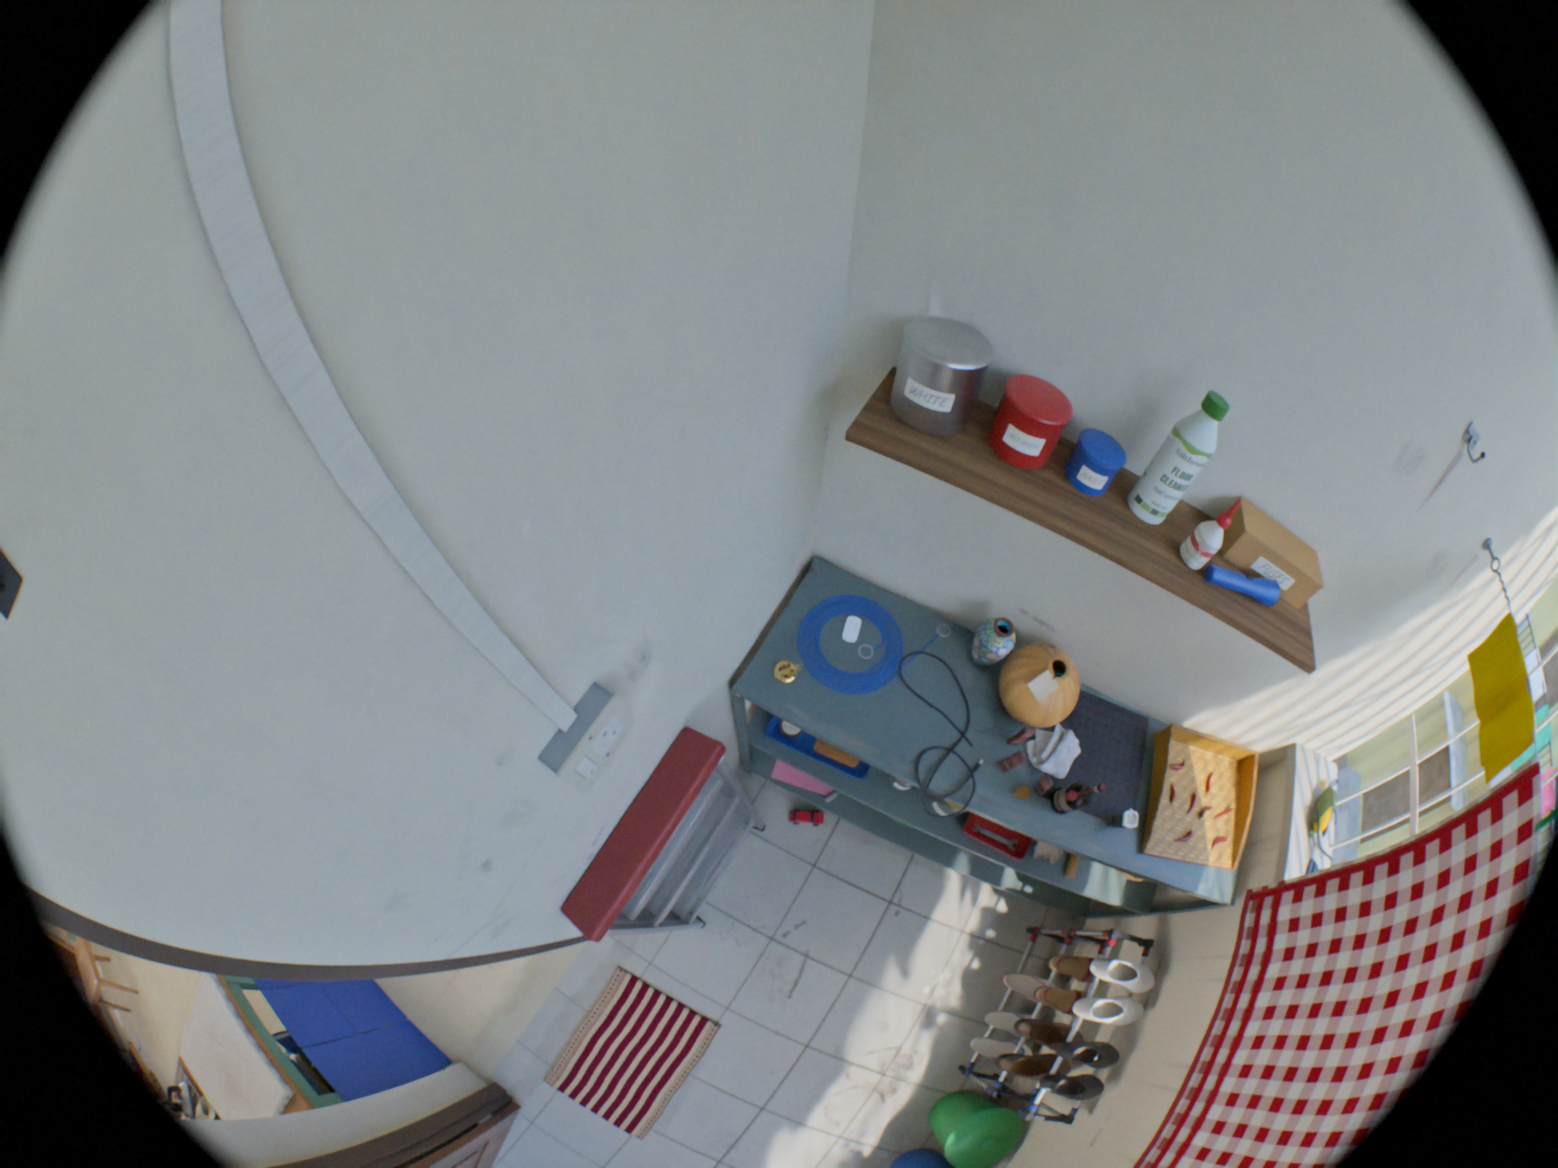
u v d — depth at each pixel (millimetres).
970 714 1033
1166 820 846
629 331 372
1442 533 309
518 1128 792
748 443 674
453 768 365
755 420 662
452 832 384
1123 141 378
